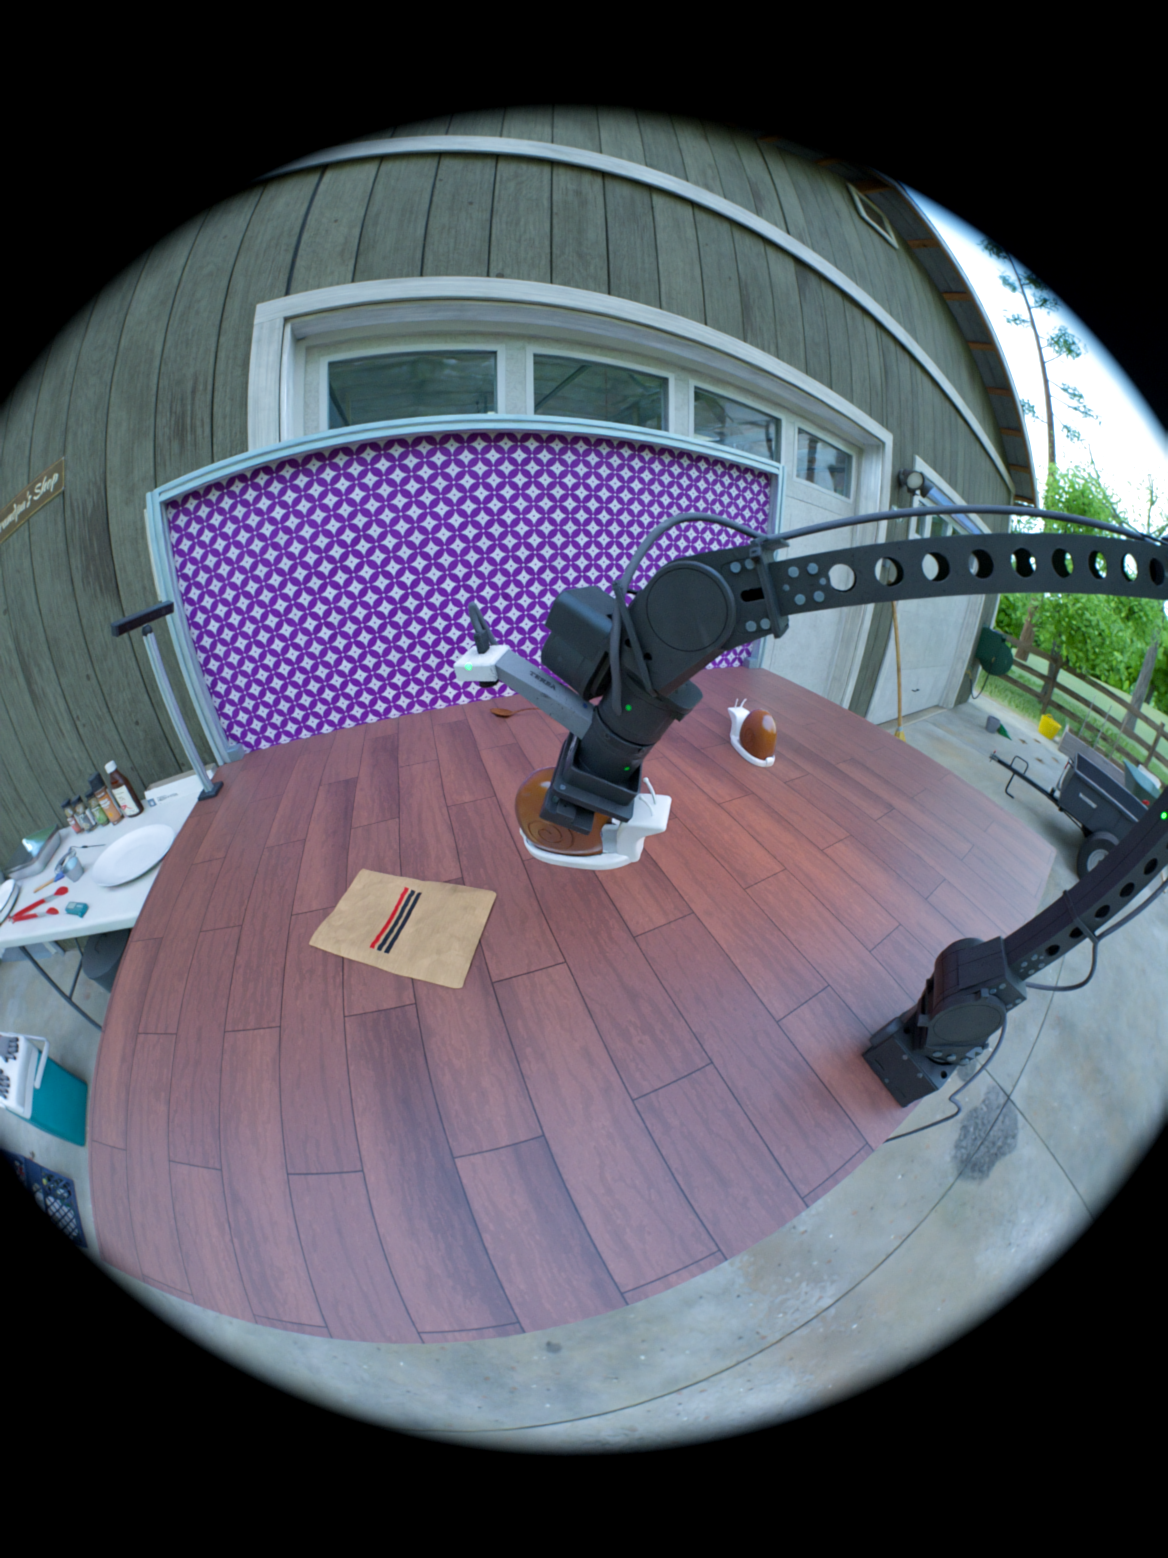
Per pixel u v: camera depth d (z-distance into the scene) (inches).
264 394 19.97
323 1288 3.62
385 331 23.18
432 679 40.31
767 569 7.04
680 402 41.68
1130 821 32.17
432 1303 4.36
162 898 17.92
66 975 29.43
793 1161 8.75
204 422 18.49
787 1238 17.90
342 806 27.41
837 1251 14.36
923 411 46.77
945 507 5.10
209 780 28.37
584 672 11.03
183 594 24.13
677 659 8.64
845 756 33.00
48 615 17.03
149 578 24.74
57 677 21.37
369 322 21.24
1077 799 49.43
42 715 21.26
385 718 40.45
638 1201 8.41
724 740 35.36
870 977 14.96
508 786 29.49
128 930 31.61
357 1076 11.95
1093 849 42.12
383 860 22.82
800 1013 14.17
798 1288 11.79
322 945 17.00
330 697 36.70
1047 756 100.85
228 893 19.35
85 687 24.83
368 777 30.76
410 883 21.05
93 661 24.34
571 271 21.63
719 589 7.27
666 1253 6.51
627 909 19.96
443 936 17.94
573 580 40.03
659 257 21.16
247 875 20.84
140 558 22.84
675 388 40.04
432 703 41.74
